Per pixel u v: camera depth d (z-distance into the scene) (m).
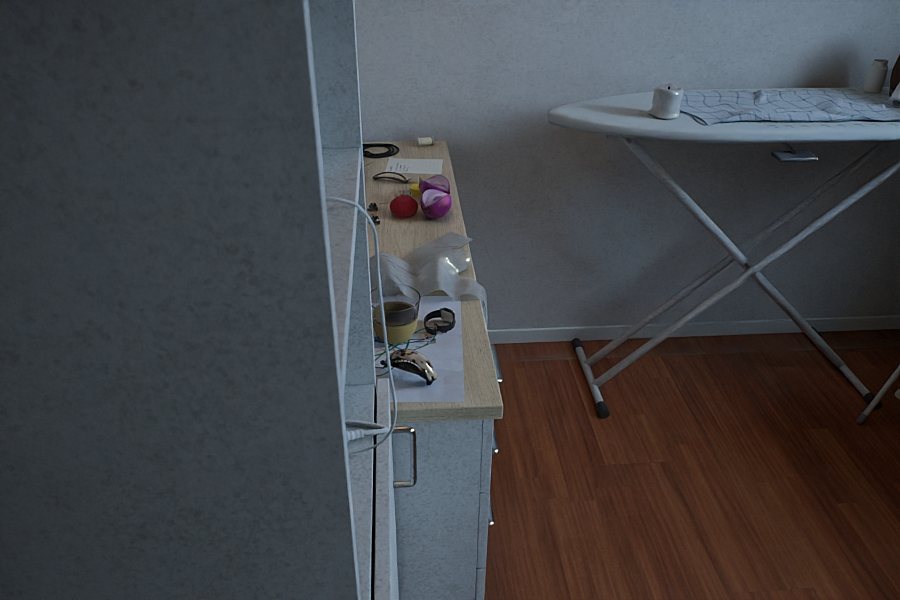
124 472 0.456
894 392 2.360
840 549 1.824
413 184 1.800
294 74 0.337
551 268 2.439
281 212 0.372
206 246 0.379
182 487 0.467
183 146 0.350
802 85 2.172
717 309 2.581
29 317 0.393
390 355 1.156
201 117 0.344
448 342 1.250
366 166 1.943
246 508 0.481
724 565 1.780
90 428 0.436
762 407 2.290
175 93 0.337
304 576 0.521
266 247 0.382
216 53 0.329
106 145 0.347
